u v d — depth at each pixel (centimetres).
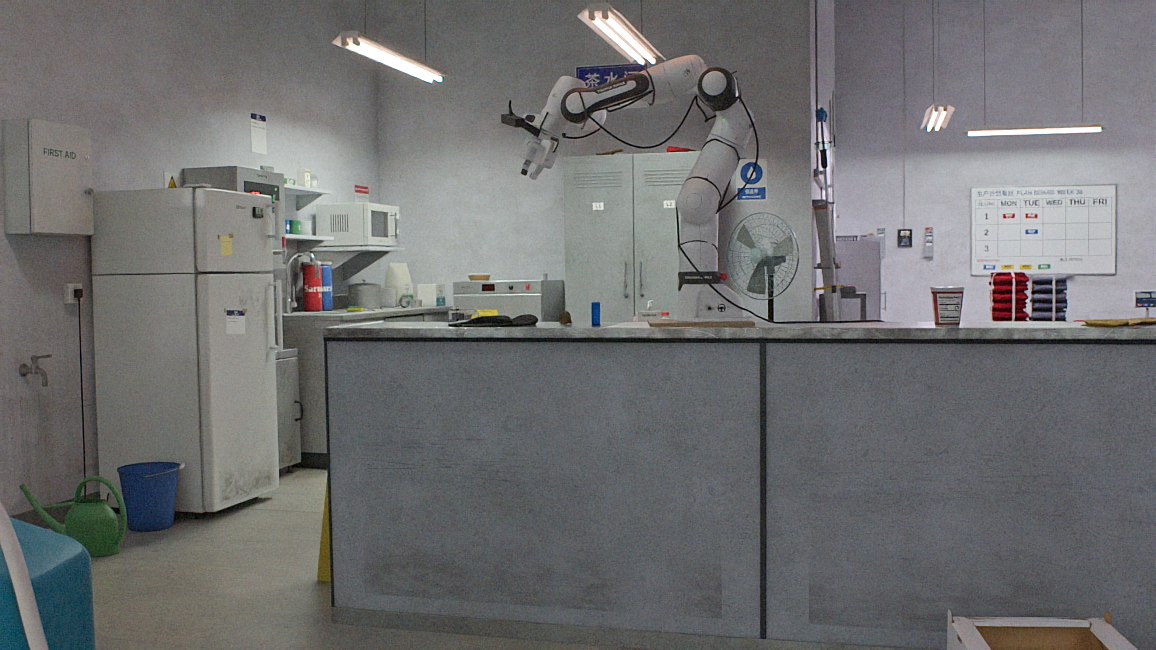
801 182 697.8
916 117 1113.7
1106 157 1068.4
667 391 300.6
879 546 287.9
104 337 481.6
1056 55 1075.5
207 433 470.2
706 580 300.5
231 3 592.4
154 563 401.8
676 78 309.3
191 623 330.8
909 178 1118.7
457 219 759.6
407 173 767.5
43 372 442.4
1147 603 271.2
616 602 307.5
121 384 480.5
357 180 741.0
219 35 581.8
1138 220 1063.8
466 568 318.7
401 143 767.5
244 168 549.4
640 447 303.4
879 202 1127.7
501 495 314.7
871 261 883.0
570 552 310.2
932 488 283.6
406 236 770.1
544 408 310.0
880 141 1124.2
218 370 474.6
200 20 564.8
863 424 287.4
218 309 474.6
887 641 288.6
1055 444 275.2
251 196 499.8
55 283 463.9
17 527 195.1
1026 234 1090.6
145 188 522.8
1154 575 270.5
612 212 684.8
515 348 311.3
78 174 456.2
